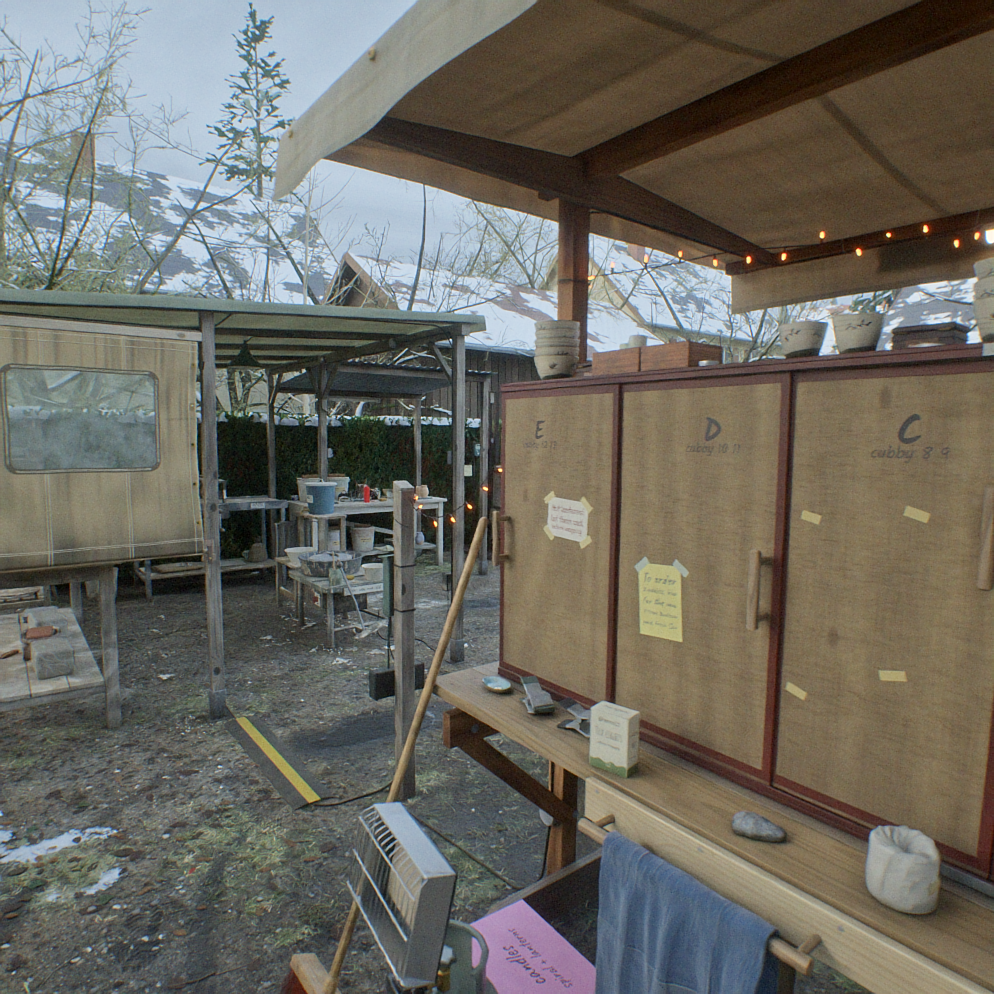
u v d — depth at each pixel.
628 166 1.725
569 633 1.539
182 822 2.435
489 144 1.611
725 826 1.063
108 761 2.883
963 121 1.460
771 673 1.147
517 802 2.624
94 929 1.882
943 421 0.927
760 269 2.488
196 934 1.879
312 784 2.714
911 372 0.955
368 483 7.811
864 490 1.018
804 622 1.104
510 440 1.677
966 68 1.294
